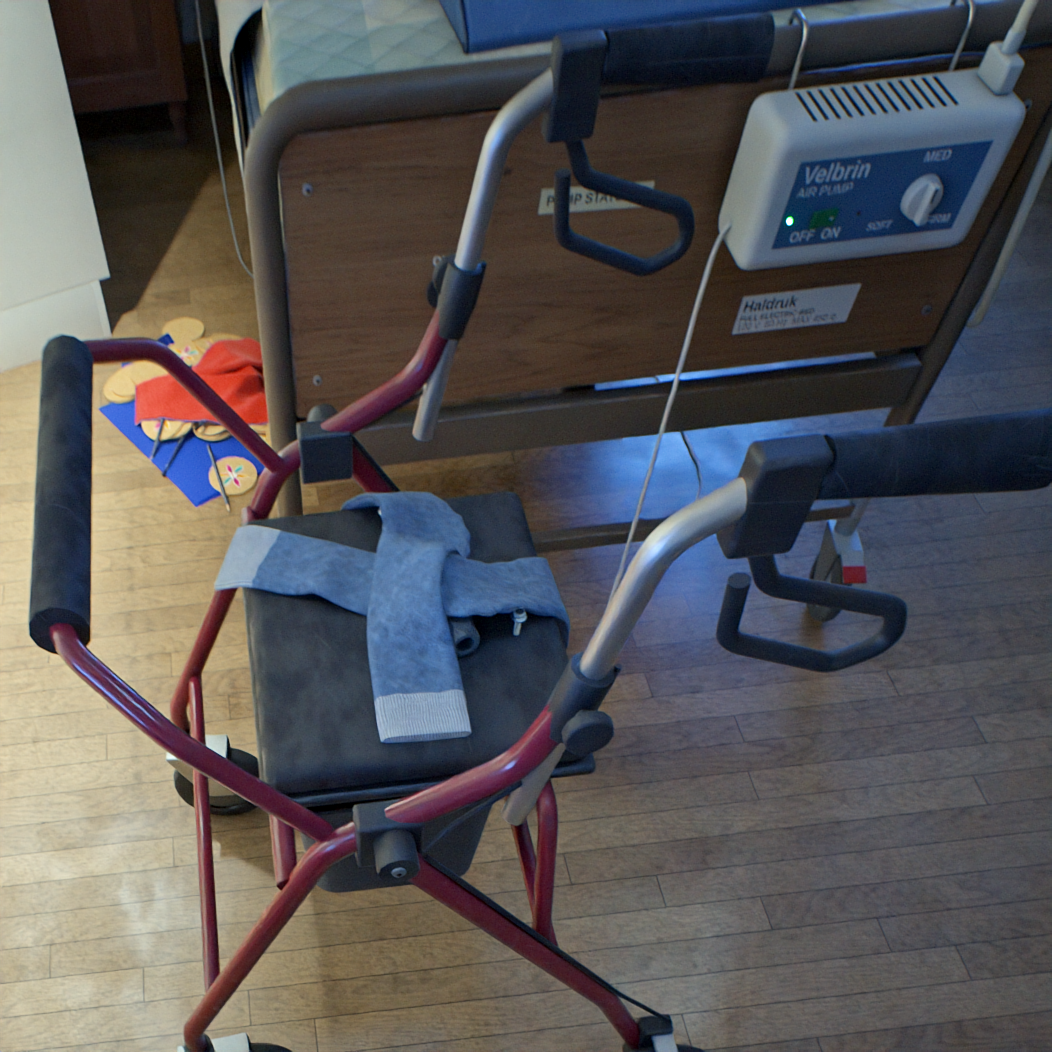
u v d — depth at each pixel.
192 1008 1.367
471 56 1.072
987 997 1.310
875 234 1.039
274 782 0.823
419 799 0.736
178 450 1.925
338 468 0.998
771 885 1.407
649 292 1.179
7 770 1.584
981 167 0.992
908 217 1.017
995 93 0.959
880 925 1.368
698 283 1.176
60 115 1.779
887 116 0.955
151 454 1.918
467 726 0.819
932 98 0.965
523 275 1.147
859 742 1.516
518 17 1.064
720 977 1.345
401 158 1.030
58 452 0.718
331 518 0.958
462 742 0.820
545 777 0.712
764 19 0.716
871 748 1.510
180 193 2.397
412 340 1.202
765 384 1.295
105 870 1.483
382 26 1.119
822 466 0.495
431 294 1.150
